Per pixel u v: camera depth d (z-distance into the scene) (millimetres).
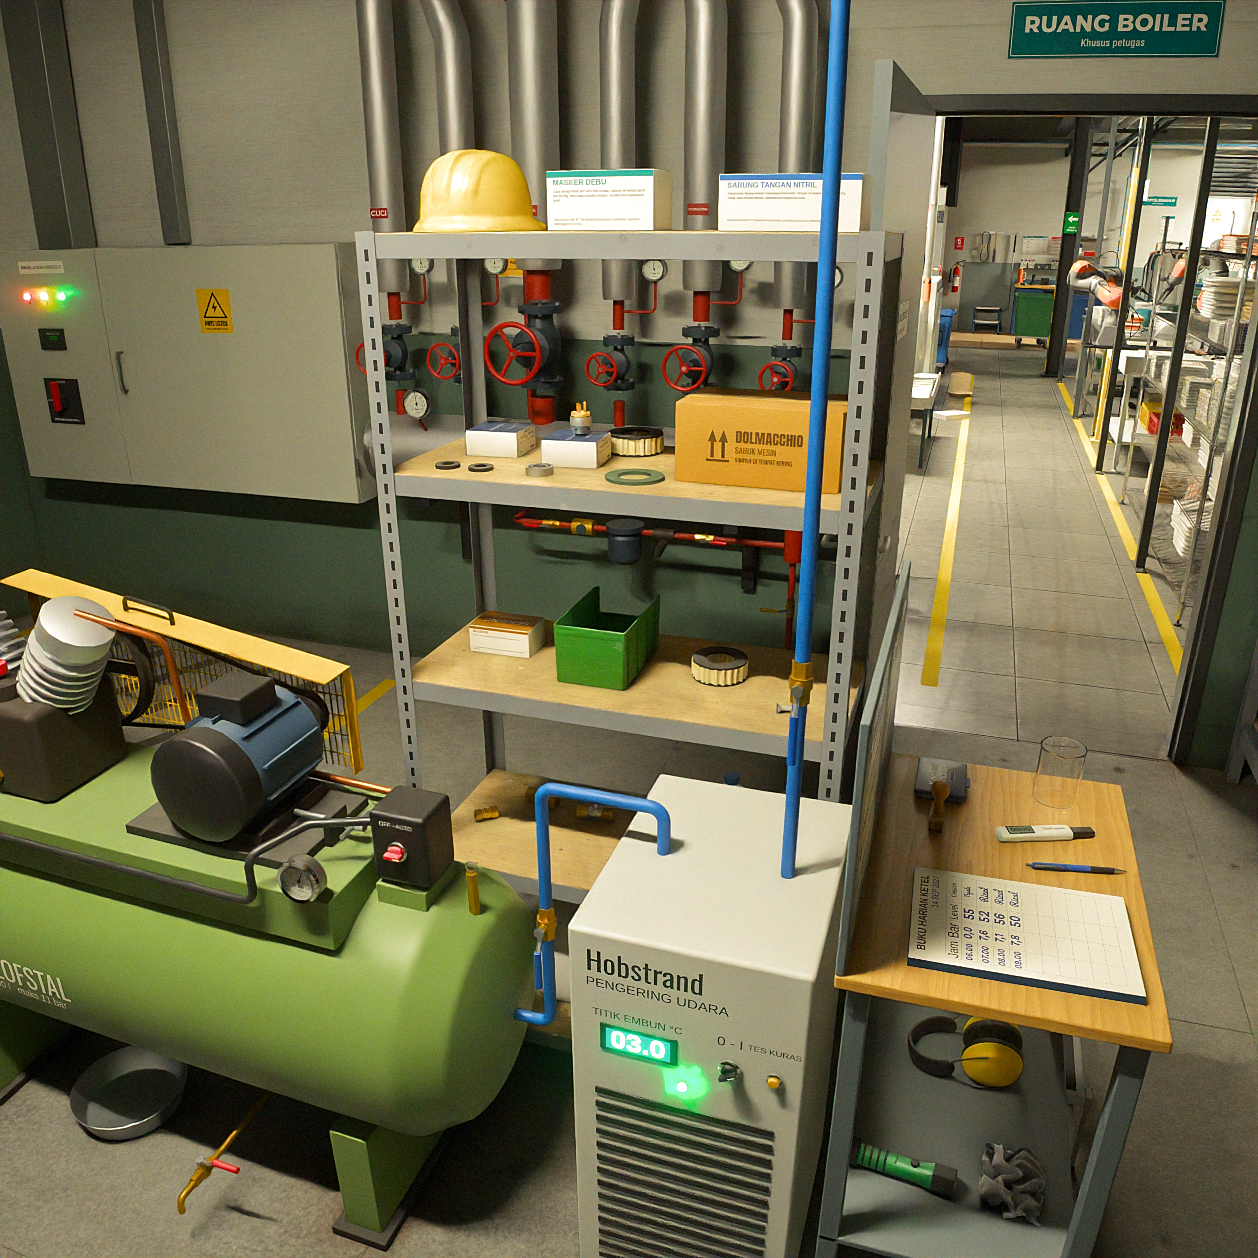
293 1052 1719
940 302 10136
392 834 1711
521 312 3460
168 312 4023
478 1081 1768
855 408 1567
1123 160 16395
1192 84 2857
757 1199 1521
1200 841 3130
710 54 2985
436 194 1734
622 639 1941
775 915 1465
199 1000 1770
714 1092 1472
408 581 4377
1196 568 5273
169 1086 2234
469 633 2266
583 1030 1511
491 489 1825
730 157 3350
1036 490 7278
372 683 4248
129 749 2151
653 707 1921
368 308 1773
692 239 1557
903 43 3065
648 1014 1457
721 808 1735
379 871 1753
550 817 2340
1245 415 3144
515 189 1774
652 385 3720
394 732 3841
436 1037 1673
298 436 4032
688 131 3091
